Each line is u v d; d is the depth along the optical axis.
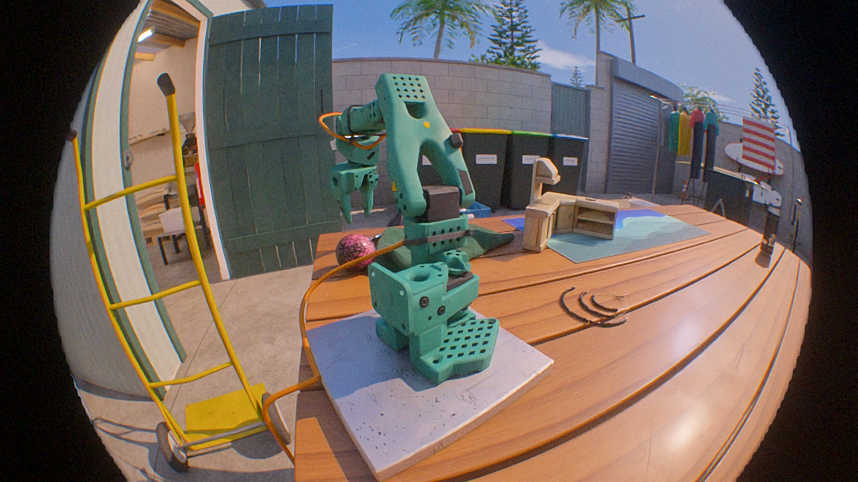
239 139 1.710
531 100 4.183
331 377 0.217
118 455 0.407
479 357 0.219
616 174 5.108
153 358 0.877
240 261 1.997
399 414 0.186
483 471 0.164
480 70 3.814
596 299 0.347
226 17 1.322
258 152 1.821
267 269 2.119
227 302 1.703
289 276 2.084
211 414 0.876
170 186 2.223
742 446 0.094
